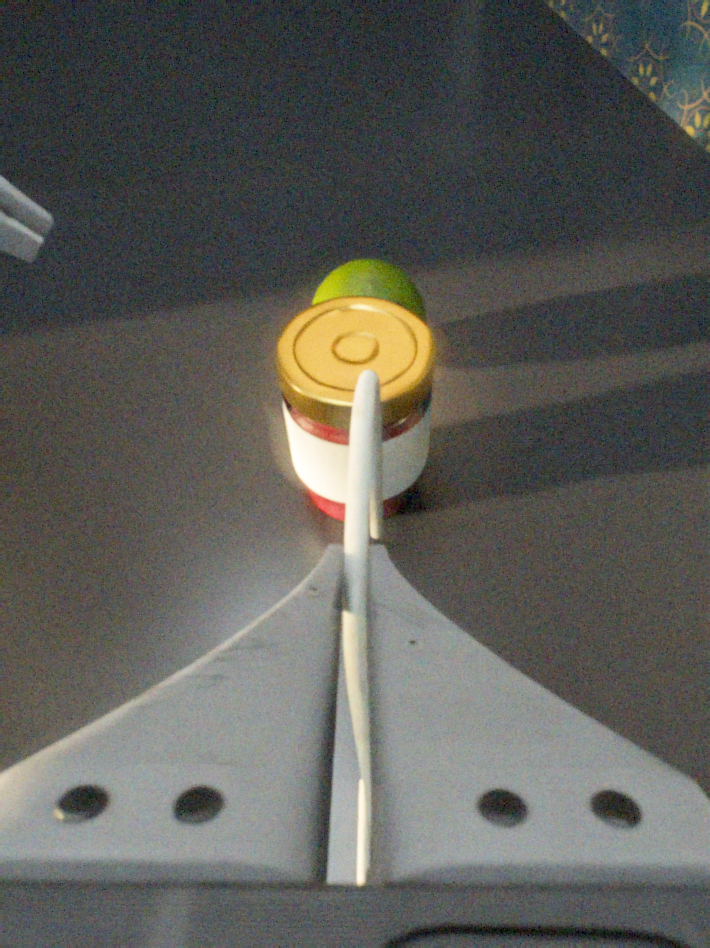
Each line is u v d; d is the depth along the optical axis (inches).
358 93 27.36
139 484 15.85
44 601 14.08
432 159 24.27
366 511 5.81
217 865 2.20
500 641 13.43
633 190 22.92
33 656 13.37
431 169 23.88
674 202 22.46
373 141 25.08
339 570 5.35
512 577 14.27
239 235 21.68
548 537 14.84
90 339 18.85
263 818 2.39
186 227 21.98
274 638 3.91
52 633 13.66
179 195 23.10
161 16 32.30
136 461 16.25
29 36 31.12
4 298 19.95
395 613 4.36
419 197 22.84
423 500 15.47
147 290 20.09
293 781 2.61
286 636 3.94
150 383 17.80
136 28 31.50
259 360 18.26
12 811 2.39
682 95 25.06
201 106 26.88
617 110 26.24
